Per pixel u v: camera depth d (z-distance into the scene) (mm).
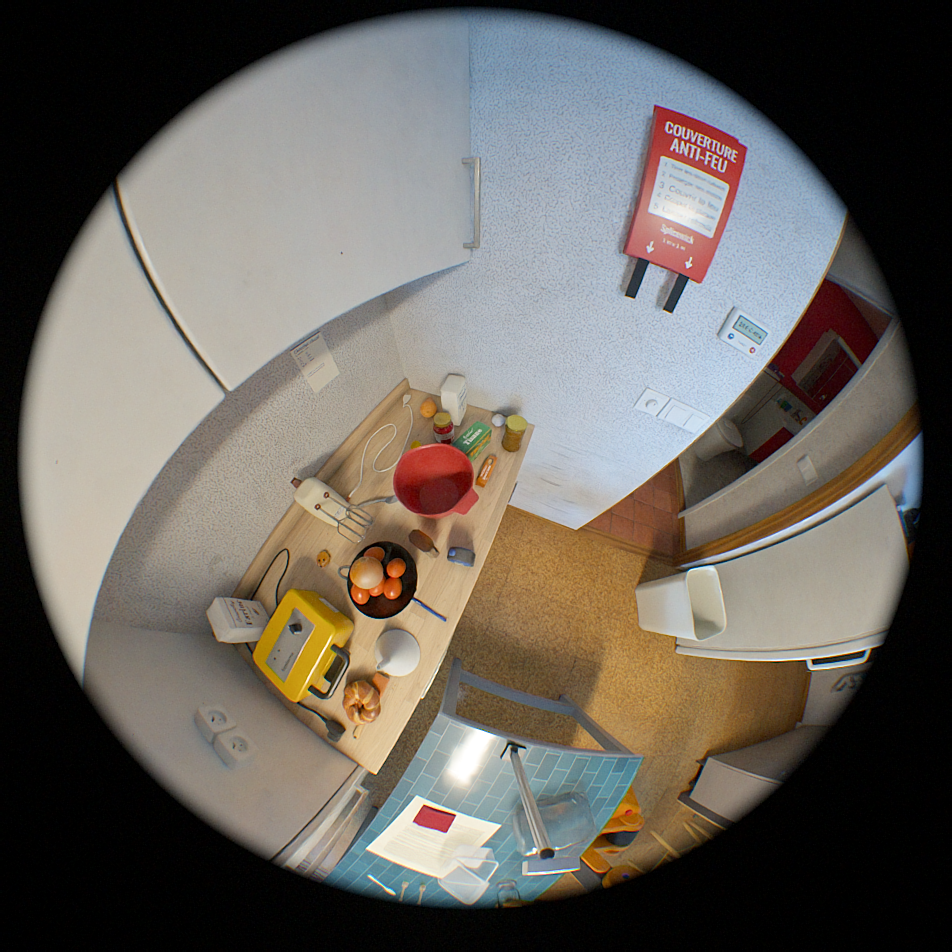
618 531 1413
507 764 312
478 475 690
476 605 1184
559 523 1406
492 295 507
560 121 133
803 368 737
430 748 348
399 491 545
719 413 424
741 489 875
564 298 440
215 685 186
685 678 735
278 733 191
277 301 153
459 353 707
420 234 273
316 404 560
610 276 353
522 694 744
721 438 1437
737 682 555
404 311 649
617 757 269
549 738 686
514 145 202
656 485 1617
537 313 499
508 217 338
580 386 609
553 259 379
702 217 148
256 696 249
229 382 142
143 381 67
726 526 917
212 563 339
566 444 824
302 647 319
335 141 83
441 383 859
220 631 260
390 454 741
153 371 73
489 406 849
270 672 270
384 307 645
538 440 878
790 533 456
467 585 505
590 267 358
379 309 629
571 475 958
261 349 160
